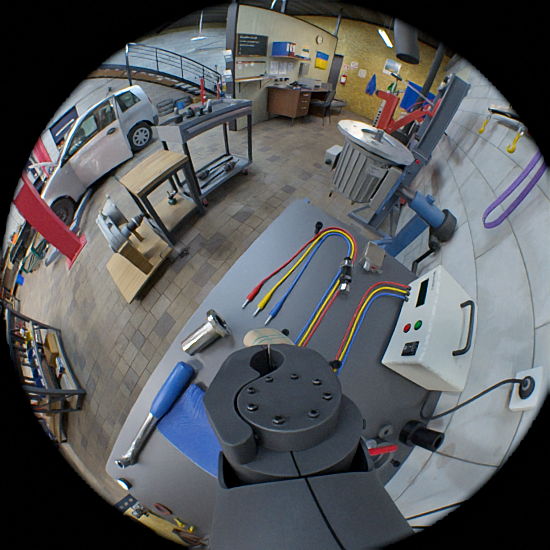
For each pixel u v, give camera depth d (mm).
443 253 609
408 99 1283
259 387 71
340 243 391
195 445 199
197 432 213
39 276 838
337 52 1822
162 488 120
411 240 758
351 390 275
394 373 291
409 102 1322
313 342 305
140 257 917
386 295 354
